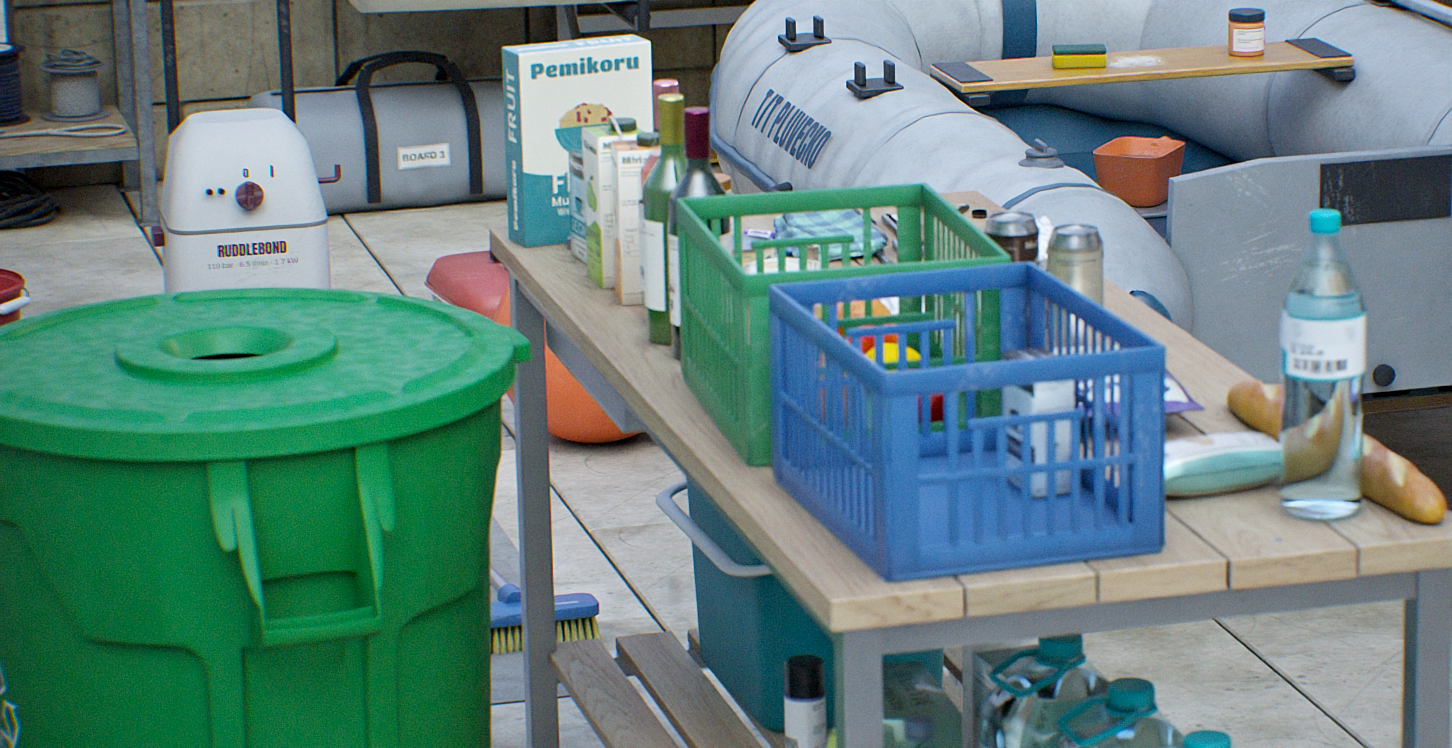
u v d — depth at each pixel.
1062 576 4.357
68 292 9.173
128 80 10.091
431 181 9.876
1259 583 4.418
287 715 5.052
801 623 5.641
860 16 8.173
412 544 5.071
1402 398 7.127
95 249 9.559
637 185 5.438
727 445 4.841
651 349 5.260
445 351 5.236
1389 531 4.490
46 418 4.961
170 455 4.911
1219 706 6.519
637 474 7.779
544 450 5.950
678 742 6.395
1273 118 8.103
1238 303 6.738
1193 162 8.500
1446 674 4.538
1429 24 7.942
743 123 7.803
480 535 5.191
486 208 9.910
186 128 8.181
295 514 4.972
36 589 5.069
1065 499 4.590
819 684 5.442
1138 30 8.496
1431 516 4.499
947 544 4.350
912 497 4.324
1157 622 4.434
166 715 5.040
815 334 4.494
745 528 4.616
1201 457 4.594
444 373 5.114
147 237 9.709
